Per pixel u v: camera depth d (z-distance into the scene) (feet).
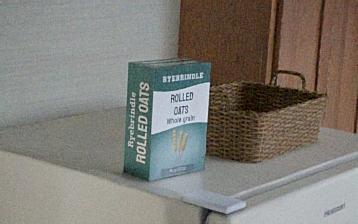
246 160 6.086
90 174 5.603
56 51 7.111
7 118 6.822
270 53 7.778
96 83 7.552
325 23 8.330
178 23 8.306
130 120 5.576
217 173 5.790
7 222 6.129
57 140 6.403
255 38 7.802
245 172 5.853
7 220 6.127
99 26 7.458
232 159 6.145
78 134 6.616
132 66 5.508
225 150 6.163
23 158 5.945
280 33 7.740
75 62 7.305
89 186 5.600
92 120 7.102
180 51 8.328
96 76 7.536
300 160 6.242
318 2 8.168
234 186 5.523
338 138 6.977
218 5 7.996
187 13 8.220
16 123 6.904
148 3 7.911
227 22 7.961
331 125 8.791
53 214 5.836
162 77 5.424
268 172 5.886
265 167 6.004
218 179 5.654
